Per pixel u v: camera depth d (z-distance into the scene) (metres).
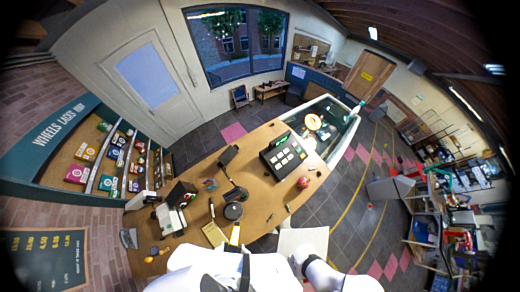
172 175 1.478
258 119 2.150
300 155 0.573
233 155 0.568
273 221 0.445
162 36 0.512
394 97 1.356
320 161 0.594
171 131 1.791
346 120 0.766
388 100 1.627
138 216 0.427
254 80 2.077
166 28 0.460
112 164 0.513
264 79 2.194
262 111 2.289
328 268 0.143
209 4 0.453
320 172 0.533
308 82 1.812
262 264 0.089
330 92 1.538
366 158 1.388
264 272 0.074
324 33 1.395
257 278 0.062
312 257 0.226
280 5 0.673
